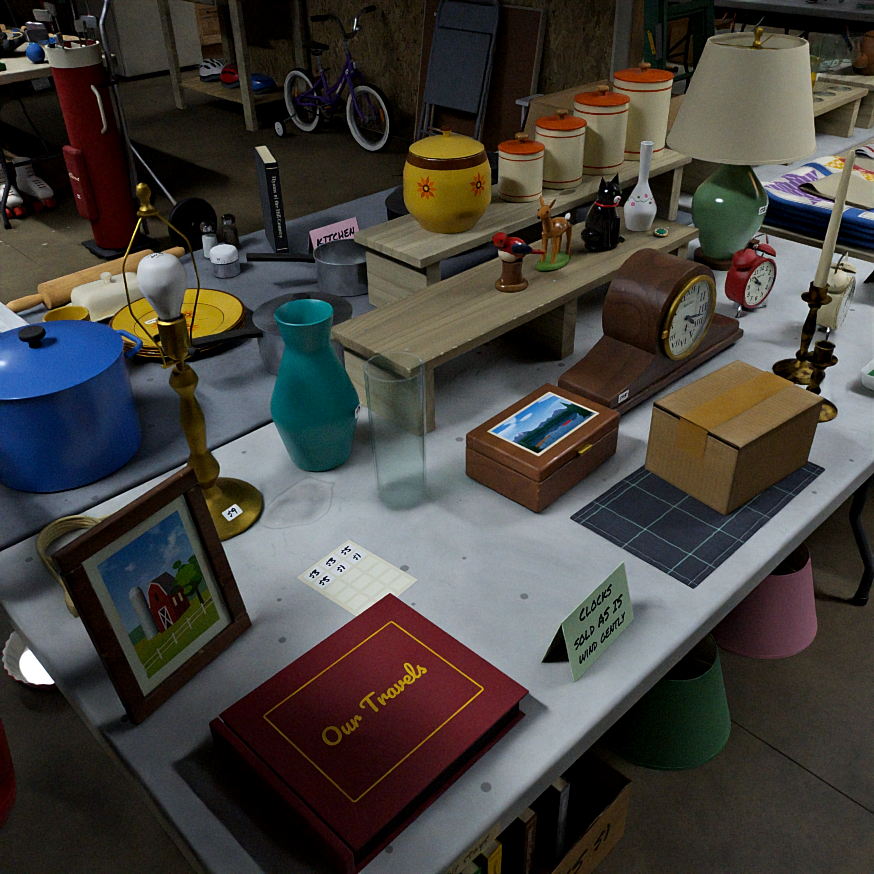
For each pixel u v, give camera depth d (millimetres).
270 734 900
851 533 2308
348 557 1178
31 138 5126
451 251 1668
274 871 819
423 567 1160
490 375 1575
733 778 1715
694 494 1260
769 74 1655
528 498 1237
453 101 4743
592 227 1663
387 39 5262
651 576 1135
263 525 1240
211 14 7536
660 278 1416
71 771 1765
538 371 1583
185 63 7394
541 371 1583
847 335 1668
